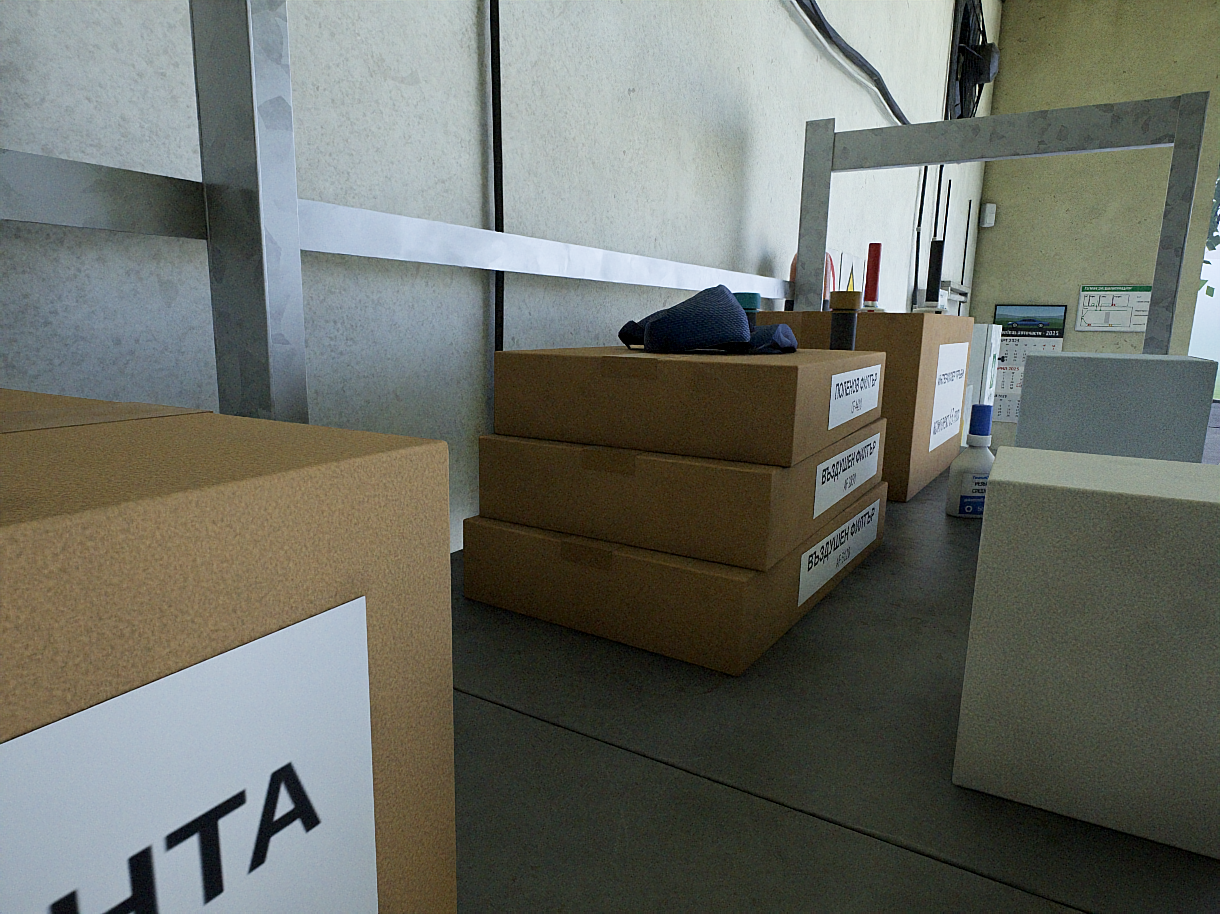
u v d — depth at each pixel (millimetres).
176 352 477
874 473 619
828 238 1656
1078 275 3712
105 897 109
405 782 165
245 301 404
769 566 410
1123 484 283
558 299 822
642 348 591
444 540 168
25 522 96
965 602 522
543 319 803
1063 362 483
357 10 562
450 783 180
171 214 397
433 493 163
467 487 729
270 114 395
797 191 1447
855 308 699
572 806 295
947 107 2650
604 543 452
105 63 425
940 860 271
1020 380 3898
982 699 303
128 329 451
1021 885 259
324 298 566
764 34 1222
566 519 469
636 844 275
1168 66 3419
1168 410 459
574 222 831
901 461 808
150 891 115
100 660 105
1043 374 489
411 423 657
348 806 150
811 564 489
